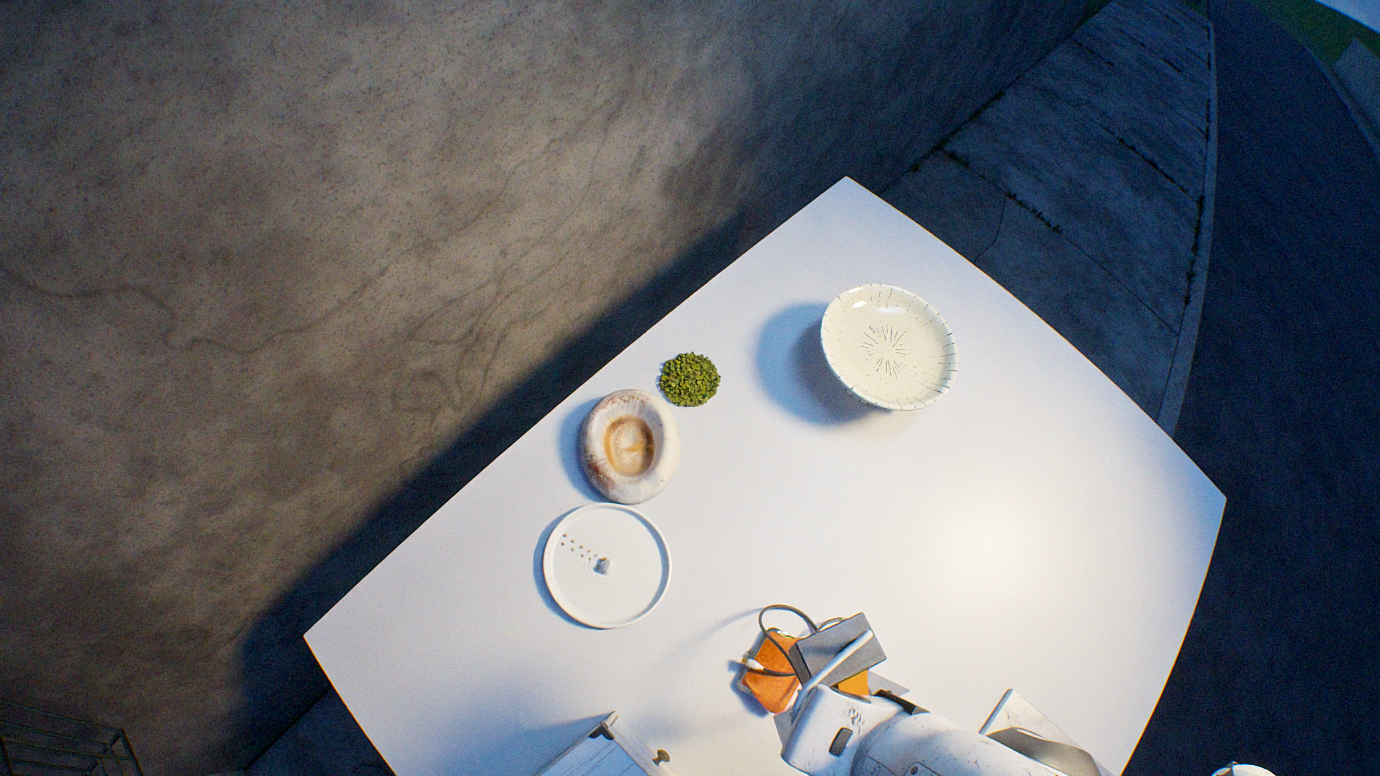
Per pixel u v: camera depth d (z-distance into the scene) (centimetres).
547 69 60.5
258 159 39.0
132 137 26.5
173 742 69.7
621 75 70.8
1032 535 71.1
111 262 30.6
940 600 66.7
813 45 101.0
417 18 42.5
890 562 69.2
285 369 57.7
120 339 35.1
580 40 60.7
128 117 25.2
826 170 155.6
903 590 67.4
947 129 235.7
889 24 117.5
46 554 33.4
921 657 63.1
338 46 38.1
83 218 25.9
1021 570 68.6
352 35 38.4
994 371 84.1
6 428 25.1
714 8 73.2
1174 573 67.5
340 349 64.0
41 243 23.0
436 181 59.8
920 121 193.7
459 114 55.5
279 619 85.0
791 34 92.7
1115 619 64.5
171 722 67.0
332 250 53.7
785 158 129.7
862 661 37.5
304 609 90.8
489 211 70.6
